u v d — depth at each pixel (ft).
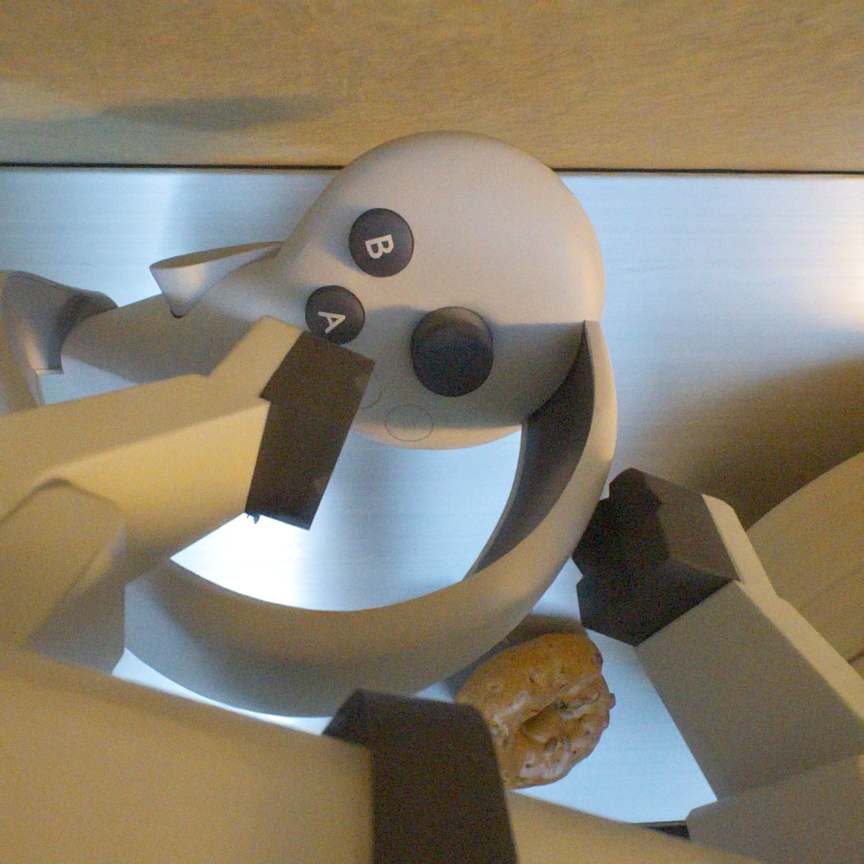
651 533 0.195
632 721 0.987
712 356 0.705
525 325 0.312
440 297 0.301
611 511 0.237
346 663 0.166
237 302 0.319
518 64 0.256
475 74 0.272
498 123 0.387
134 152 0.525
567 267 0.294
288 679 0.171
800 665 0.165
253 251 0.344
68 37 0.223
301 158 0.561
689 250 0.648
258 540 0.785
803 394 0.734
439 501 0.774
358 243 0.277
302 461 0.175
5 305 0.391
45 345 0.469
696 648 0.195
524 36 0.220
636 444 0.752
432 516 0.784
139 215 0.602
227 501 0.178
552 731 0.846
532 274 0.294
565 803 1.077
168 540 0.165
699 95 0.310
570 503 0.209
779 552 0.648
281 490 0.185
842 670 0.166
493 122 0.384
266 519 0.772
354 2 0.189
